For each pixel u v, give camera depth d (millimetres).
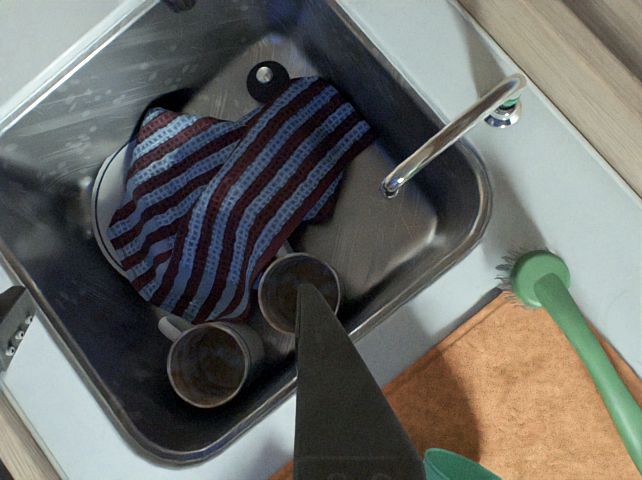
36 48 492
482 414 419
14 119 503
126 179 630
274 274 566
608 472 406
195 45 583
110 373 490
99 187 640
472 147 444
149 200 615
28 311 173
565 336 386
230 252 580
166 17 521
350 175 623
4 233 504
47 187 601
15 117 502
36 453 450
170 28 537
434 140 367
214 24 575
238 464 440
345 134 619
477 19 445
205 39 586
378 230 614
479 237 443
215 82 645
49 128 540
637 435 382
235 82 647
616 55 401
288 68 642
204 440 482
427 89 448
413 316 434
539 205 430
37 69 490
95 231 635
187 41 569
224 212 562
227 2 561
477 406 420
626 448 390
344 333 151
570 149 431
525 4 377
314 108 612
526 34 399
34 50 492
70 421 459
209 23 569
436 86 447
